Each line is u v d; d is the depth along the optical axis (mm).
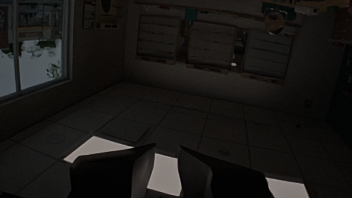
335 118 3533
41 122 2554
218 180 93
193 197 118
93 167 90
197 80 4391
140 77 4674
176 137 2702
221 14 3701
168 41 4282
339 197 1790
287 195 1835
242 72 4092
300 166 2317
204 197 101
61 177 1721
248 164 2291
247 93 4216
